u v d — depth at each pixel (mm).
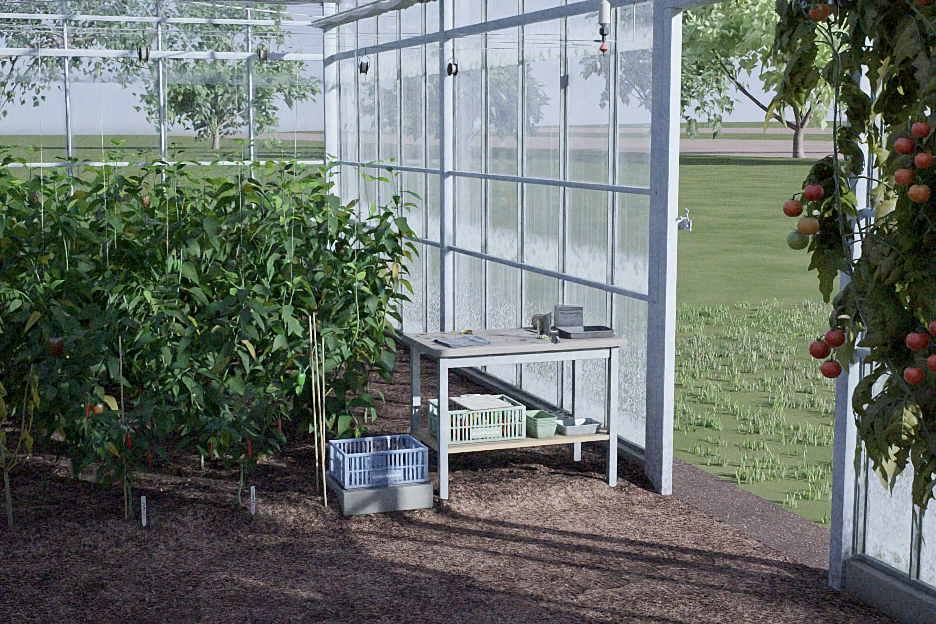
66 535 5716
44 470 6667
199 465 6795
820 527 6046
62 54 11456
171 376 6459
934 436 4210
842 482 5134
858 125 4434
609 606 5027
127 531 5793
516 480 6482
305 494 6213
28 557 5558
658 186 6422
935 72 4084
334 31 12217
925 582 4842
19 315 6296
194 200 11096
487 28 8510
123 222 8973
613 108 7024
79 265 8380
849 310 4712
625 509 6296
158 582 5287
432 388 8725
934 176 3998
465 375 9215
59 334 6337
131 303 7069
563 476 6605
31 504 6088
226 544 5773
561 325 6783
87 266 8386
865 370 5070
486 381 8835
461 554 5633
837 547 5184
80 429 6334
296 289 7332
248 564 5505
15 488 6330
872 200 4525
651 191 6492
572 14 7296
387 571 5425
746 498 6520
